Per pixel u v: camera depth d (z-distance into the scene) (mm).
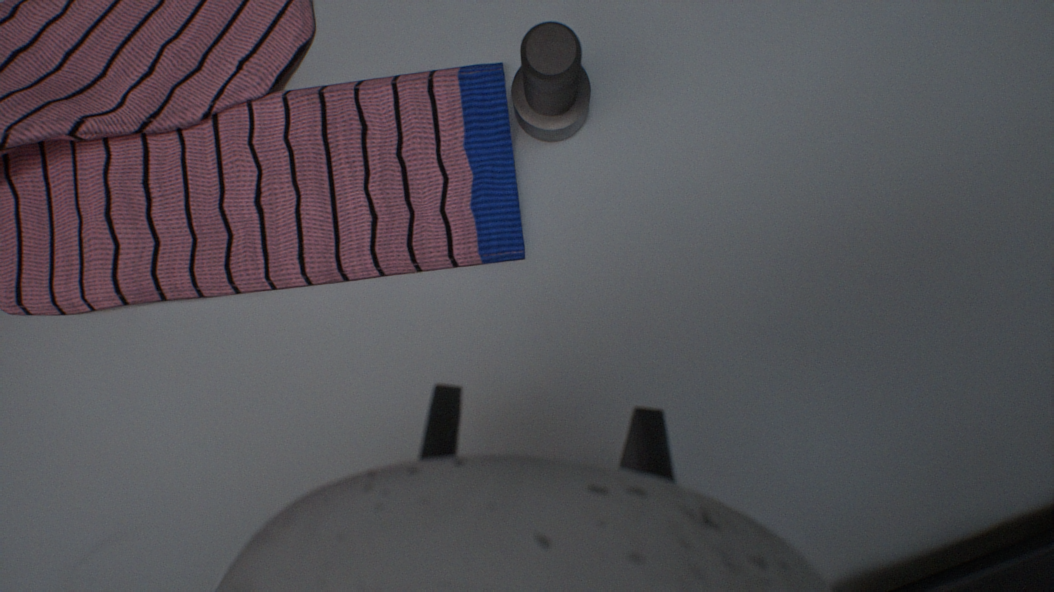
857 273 308
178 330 317
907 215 308
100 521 316
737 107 311
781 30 311
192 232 308
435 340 313
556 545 71
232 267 308
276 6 309
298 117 308
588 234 312
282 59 308
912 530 306
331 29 317
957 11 308
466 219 305
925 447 306
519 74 293
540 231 312
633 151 312
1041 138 306
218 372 316
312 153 307
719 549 76
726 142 310
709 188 310
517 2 314
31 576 317
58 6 307
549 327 312
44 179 311
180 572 315
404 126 306
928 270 307
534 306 312
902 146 308
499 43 314
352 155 307
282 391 315
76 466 317
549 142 313
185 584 315
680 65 312
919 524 305
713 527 78
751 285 309
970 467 305
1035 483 304
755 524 84
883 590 305
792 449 308
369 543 72
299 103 308
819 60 310
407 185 306
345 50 316
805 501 307
